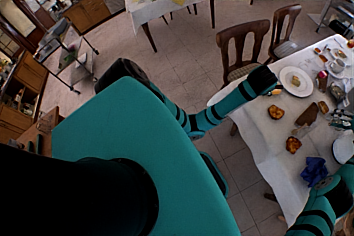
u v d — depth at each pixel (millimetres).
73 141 148
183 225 92
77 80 1941
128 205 72
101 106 160
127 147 130
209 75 1666
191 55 1878
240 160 1197
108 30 2915
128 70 243
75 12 2643
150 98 149
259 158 637
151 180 111
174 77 1763
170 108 378
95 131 146
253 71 325
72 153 141
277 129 541
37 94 2339
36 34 2797
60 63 1689
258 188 1058
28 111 2034
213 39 1945
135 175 102
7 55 1976
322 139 468
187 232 89
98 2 2735
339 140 402
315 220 164
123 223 64
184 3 1499
